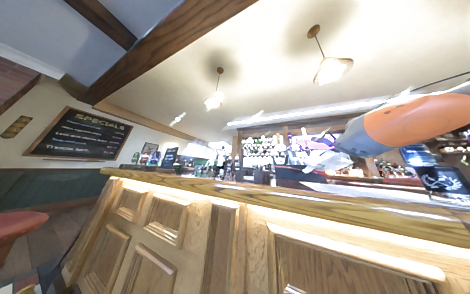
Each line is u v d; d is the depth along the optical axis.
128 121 2.353
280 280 0.253
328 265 0.246
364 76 1.187
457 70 1.069
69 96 1.676
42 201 1.433
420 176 0.215
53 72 1.307
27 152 1.356
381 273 0.215
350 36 0.845
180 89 1.543
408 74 1.137
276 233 0.284
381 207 0.181
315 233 0.267
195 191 0.353
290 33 0.846
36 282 0.631
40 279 0.647
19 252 0.821
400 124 0.203
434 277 0.178
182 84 1.445
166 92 1.624
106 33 0.824
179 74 1.286
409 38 0.839
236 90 1.506
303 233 0.272
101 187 1.927
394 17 0.731
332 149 0.259
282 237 0.279
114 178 0.749
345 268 0.235
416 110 0.189
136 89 1.591
